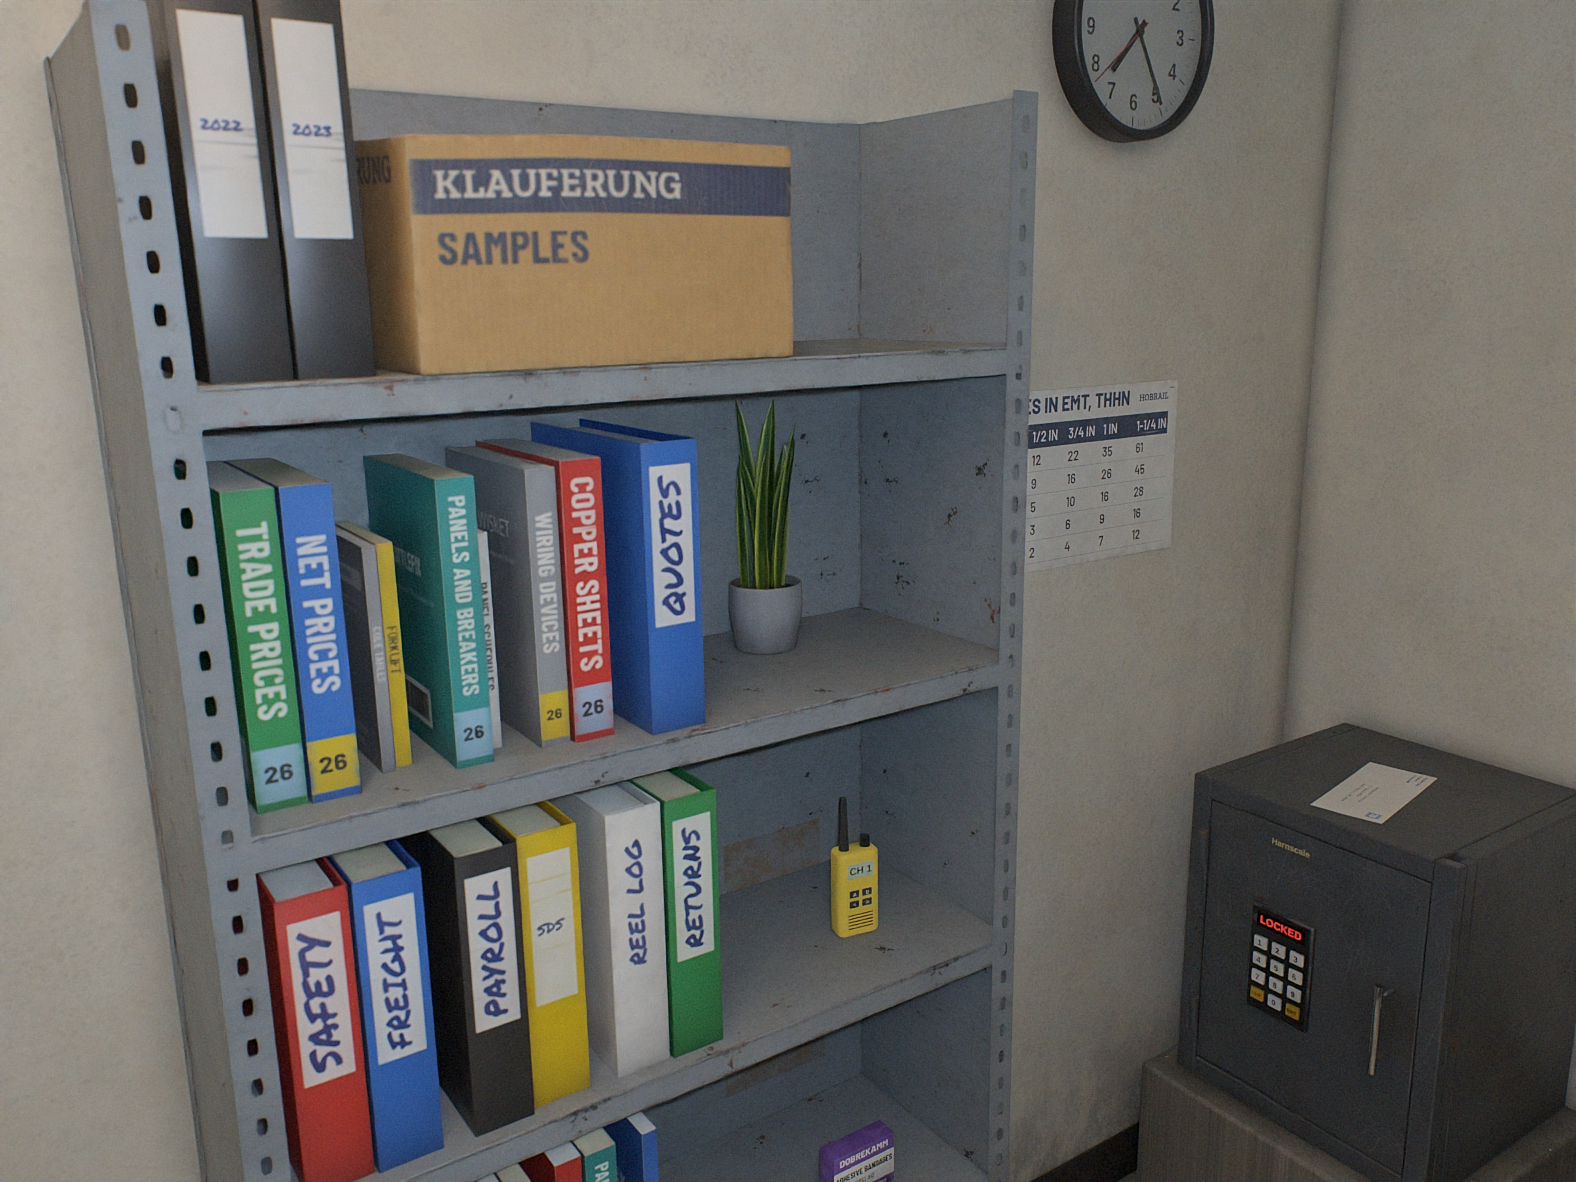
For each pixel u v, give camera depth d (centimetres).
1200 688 228.1
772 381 126.7
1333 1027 195.1
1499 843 182.3
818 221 163.3
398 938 117.2
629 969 132.5
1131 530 209.5
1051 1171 228.5
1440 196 206.7
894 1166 175.3
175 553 98.2
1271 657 238.8
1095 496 203.2
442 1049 130.8
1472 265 204.1
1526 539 203.2
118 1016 133.2
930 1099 182.2
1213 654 228.5
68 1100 131.9
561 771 121.2
